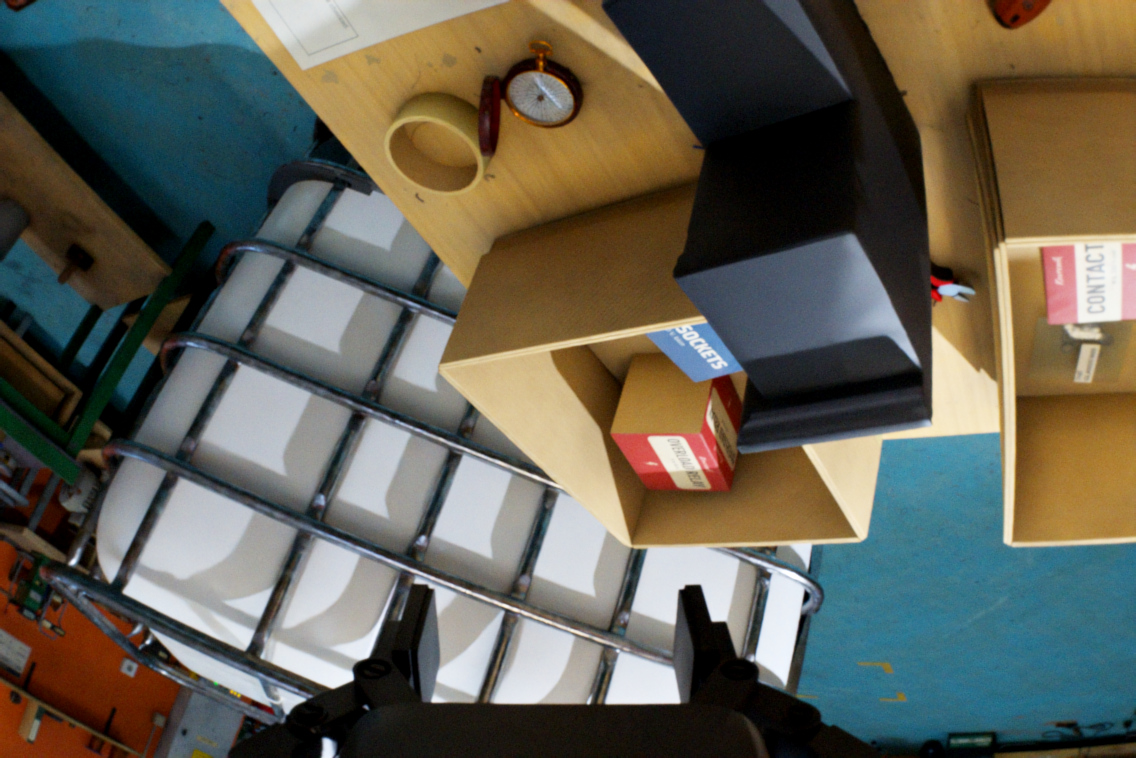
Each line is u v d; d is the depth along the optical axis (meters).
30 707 3.455
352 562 1.193
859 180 0.347
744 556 1.320
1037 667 3.297
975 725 4.264
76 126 2.085
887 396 0.384
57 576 1.043
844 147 0.356
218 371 1.280
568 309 0.587
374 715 0.189
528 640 1.204
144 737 4.111
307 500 1.219
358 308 1.393
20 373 1.870
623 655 1.228
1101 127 0.368
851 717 4.616
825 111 0.381
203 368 1.282
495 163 0.646
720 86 0.393
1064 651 3.076
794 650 1.424
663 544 0.799
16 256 2.867
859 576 2.969
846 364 0.391
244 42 1.688
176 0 1.615
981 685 3.653
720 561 1.341
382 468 1.273
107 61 1.829
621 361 0.810
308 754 0.199
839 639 3.560
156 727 4.193
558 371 0.763
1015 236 0.364
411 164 0.648
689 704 0.193
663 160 0.594
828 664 3.884
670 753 0.172
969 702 3.917
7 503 3.114
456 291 1.458
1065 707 3.701
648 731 0.181
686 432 0.710
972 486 2.271
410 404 1.335
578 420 0.778
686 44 0.378
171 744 4.116
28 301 3.177
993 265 0.407
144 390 2.096
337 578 1.176
